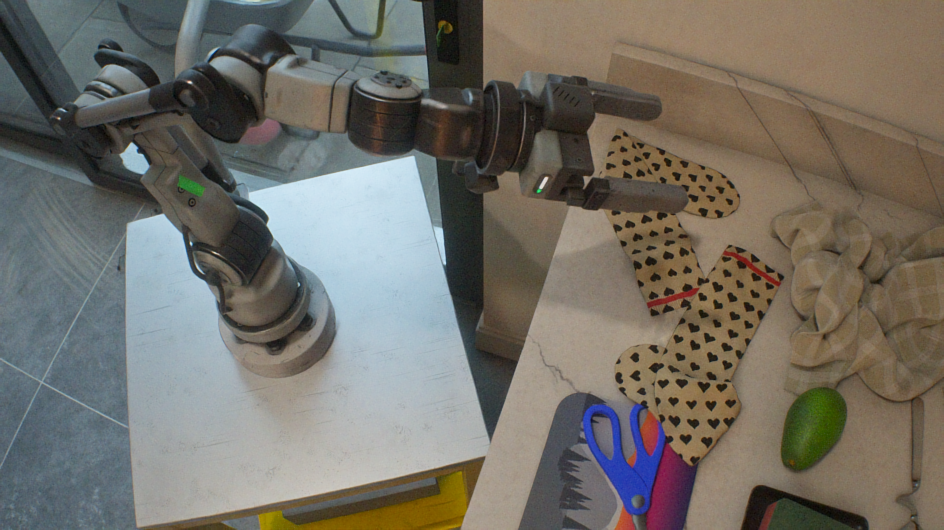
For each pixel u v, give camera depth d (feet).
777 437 2.030
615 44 2.411
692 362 2.145
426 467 2.533
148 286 2.910
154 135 1.810
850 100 2.276
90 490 4.792
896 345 2.148
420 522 4.077
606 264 2.338
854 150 2.346
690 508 1.930
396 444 2.576
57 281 5.722
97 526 4.652
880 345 1.995
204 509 2.434
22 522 4.618
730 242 2.381
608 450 2.010
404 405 2.653
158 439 2.566
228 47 1.293
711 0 2.156
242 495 2.467
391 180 3.182
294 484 2.494
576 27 2.468
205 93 1.158
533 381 2.134
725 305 2.248
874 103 2.240
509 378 5.304
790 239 2.281
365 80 1.253
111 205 6.133
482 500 1.952
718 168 2.543
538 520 1.910
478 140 1.289
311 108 1.277
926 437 2.005
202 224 1.998
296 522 3.968
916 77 2.066
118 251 5.878
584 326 2.226
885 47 2.025
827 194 2.489
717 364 2.140
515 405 2.096
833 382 2.053
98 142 1.625
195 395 2.663
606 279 2.310
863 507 1.903
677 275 2.303
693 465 1.959
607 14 2.367
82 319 5.534
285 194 3.148
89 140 1.633
